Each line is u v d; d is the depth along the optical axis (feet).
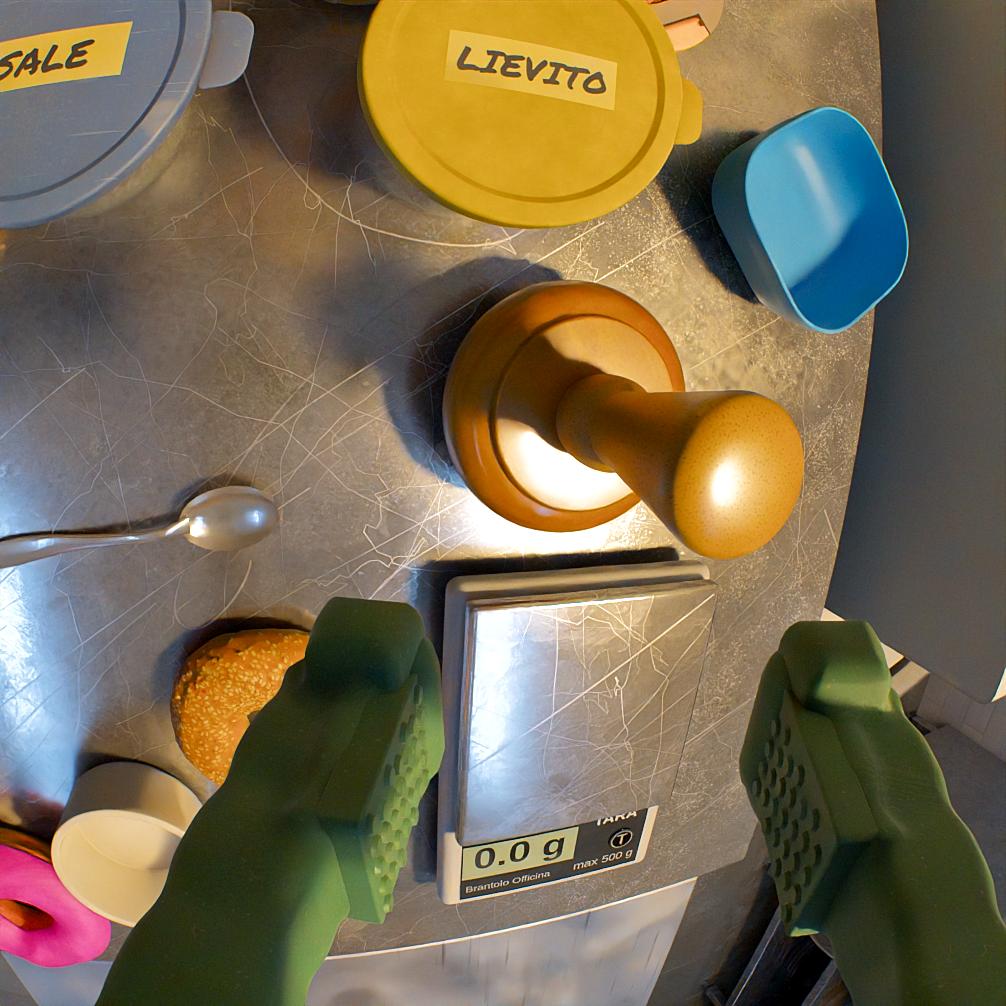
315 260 0.824
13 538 0.759
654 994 6.996
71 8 0.404
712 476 0.561
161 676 0.906
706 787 1.395
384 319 0.880
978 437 1.123
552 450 0.843
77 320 0.728
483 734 0.987
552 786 1.069
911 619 1.297
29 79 0.415
